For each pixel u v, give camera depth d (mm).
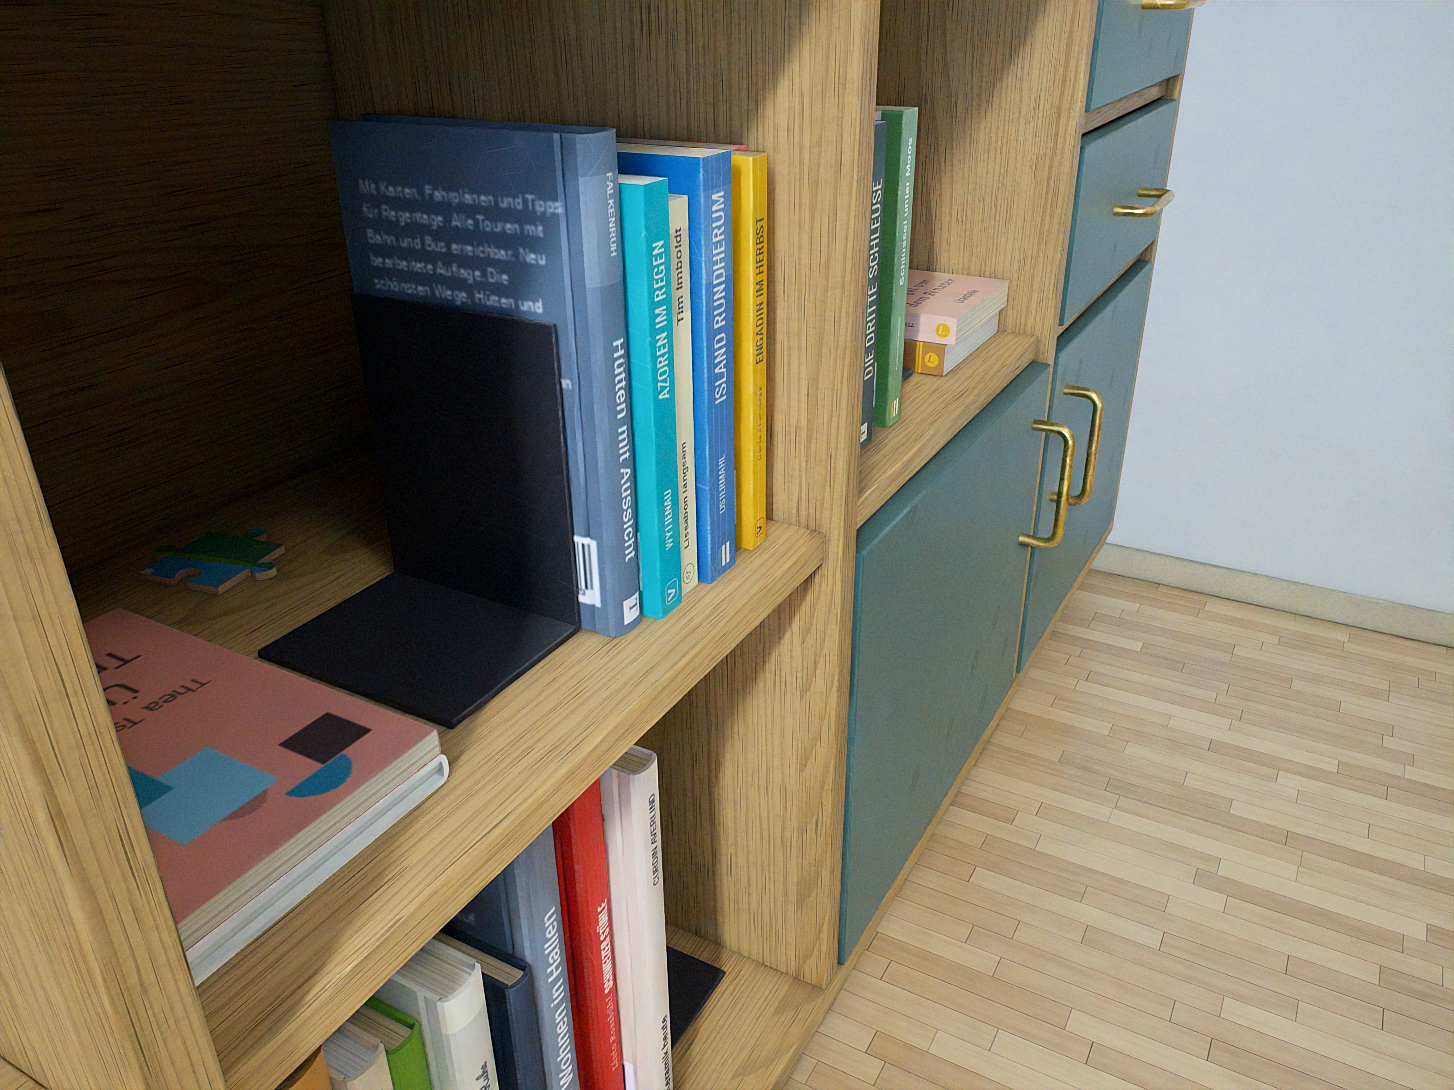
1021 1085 809
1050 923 945
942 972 901
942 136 875
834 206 517
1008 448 839
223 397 618
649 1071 616
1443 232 1166
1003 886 984
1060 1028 852
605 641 497
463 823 392
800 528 595
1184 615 1390
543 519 486
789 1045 700
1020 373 880
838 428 563
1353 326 1241
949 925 945
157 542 591
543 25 554
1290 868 999
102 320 549
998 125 851
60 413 541
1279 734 1173
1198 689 1247
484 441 485
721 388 509
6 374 515
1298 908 956
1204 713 1207
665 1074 625
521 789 408
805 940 726
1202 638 1342
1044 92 826
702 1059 691
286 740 398
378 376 501
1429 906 956
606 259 429
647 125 548
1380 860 1006
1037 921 947
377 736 399
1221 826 1049
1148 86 1002
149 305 569
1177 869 1000
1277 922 943
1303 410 1300
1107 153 916
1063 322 909
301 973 334
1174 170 1267
